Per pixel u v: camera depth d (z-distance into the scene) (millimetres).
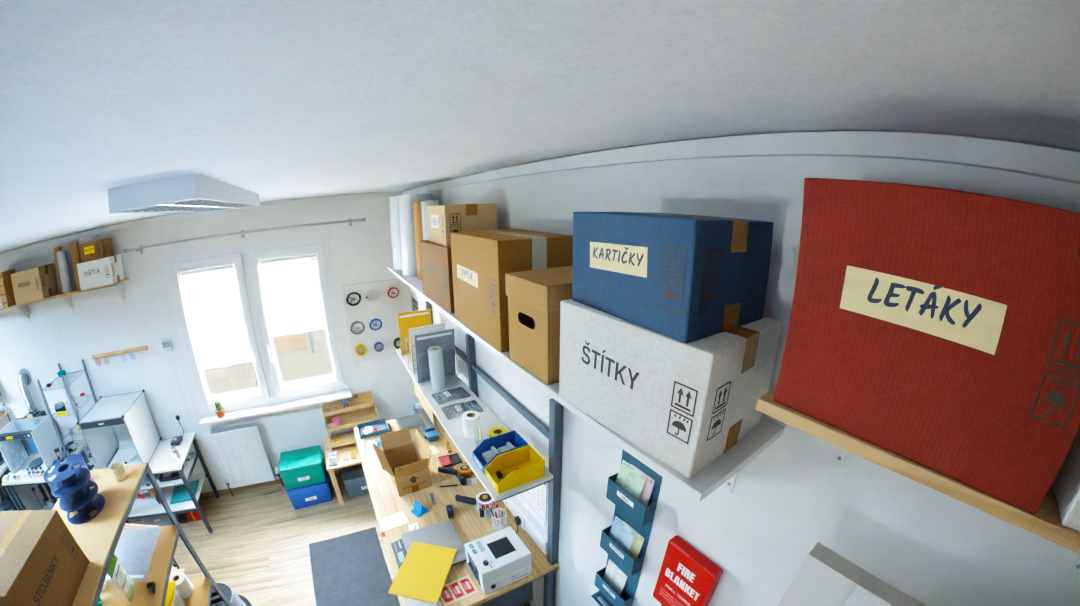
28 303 1403
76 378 1787
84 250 1709
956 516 344
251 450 2876
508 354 1081
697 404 524
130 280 2143
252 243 2688
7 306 1268
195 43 193
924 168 382
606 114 592
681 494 931
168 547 1029
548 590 1670
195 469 2675
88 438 1721
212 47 209
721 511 815
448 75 389
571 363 783
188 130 408
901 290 282
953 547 335
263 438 3021
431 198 2260
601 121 648
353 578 2262
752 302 609
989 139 269
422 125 649
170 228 2275
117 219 1597
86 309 1922
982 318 206
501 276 1036
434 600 1365
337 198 2972
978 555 288
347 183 1846
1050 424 135
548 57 345
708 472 562
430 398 2083
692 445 539
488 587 1447
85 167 384
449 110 553
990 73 145
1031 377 159
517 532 1838
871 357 317
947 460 235
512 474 1369
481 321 1193
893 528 449
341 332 3259
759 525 718
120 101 228
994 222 186
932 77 206
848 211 322
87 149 310
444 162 1263
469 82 420
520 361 995
